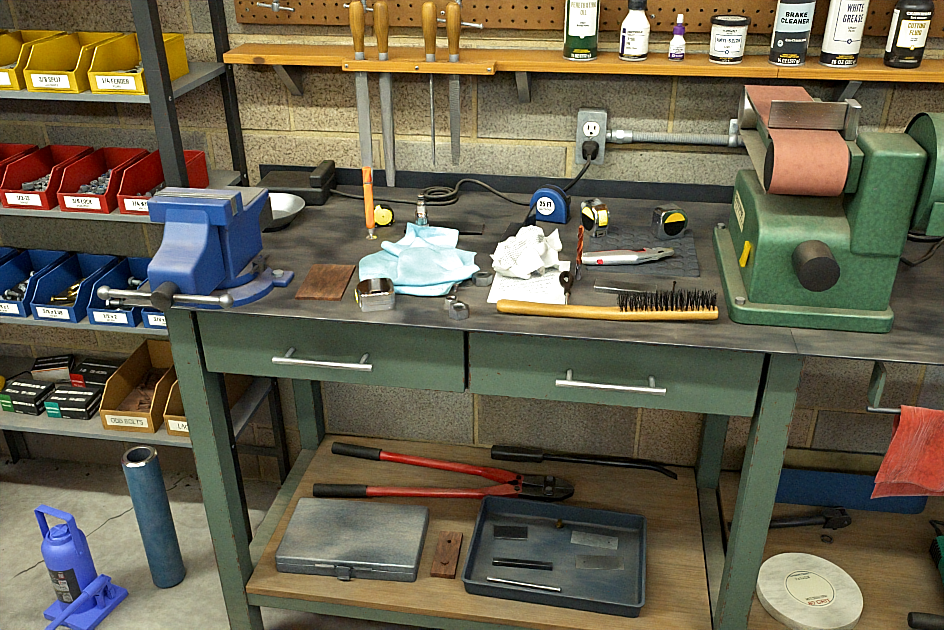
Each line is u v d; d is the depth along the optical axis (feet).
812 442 6.595
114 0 5.799
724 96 5.449
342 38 5.683
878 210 3.893
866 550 5.942
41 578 6.724
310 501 6.223
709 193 5.718
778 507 6.342
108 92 5.074
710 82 5.422
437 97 5.759
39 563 6.869
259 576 5.776
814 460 6.462
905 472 4.221
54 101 6.245
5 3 5.941
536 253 4.693
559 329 4.220
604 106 5.602
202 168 5.841
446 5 5.376
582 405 6.778
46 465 7.988
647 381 4.399
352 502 6.209
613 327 4.233
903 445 4.140
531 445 7.055
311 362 4.521
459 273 4.689
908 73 4.858
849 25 4.825
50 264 6.250
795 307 4.195
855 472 6.460
